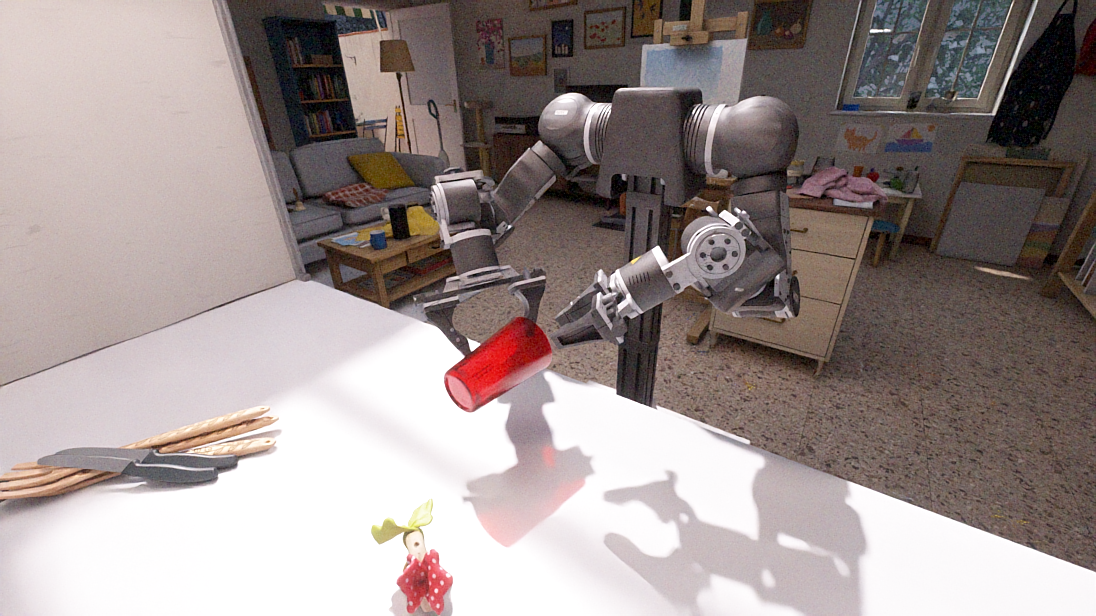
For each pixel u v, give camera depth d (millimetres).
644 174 663
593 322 438
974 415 1760
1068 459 1543
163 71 825
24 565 453
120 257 834
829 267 1781
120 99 787
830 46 3390
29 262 741
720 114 596
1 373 740
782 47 3546
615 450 586
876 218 3649
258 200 1017
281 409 674
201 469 550
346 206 3303
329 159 3540
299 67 4600
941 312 2531
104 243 810
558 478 547
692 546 463
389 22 5425
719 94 2049
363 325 907
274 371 765
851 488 522
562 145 725
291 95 4484
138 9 776
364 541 475
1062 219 3022
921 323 2424
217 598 423
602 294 515
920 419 1748
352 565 451
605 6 4231
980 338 2273
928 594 412
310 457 585
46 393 720
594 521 492
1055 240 3083
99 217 797
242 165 972
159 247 886
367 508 513
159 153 852
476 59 5321
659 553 457
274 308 985
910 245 3537
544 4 4550
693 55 2048
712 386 1970
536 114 5140
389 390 712
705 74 2050
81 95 746
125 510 514
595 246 3662
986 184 3085
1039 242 3016
